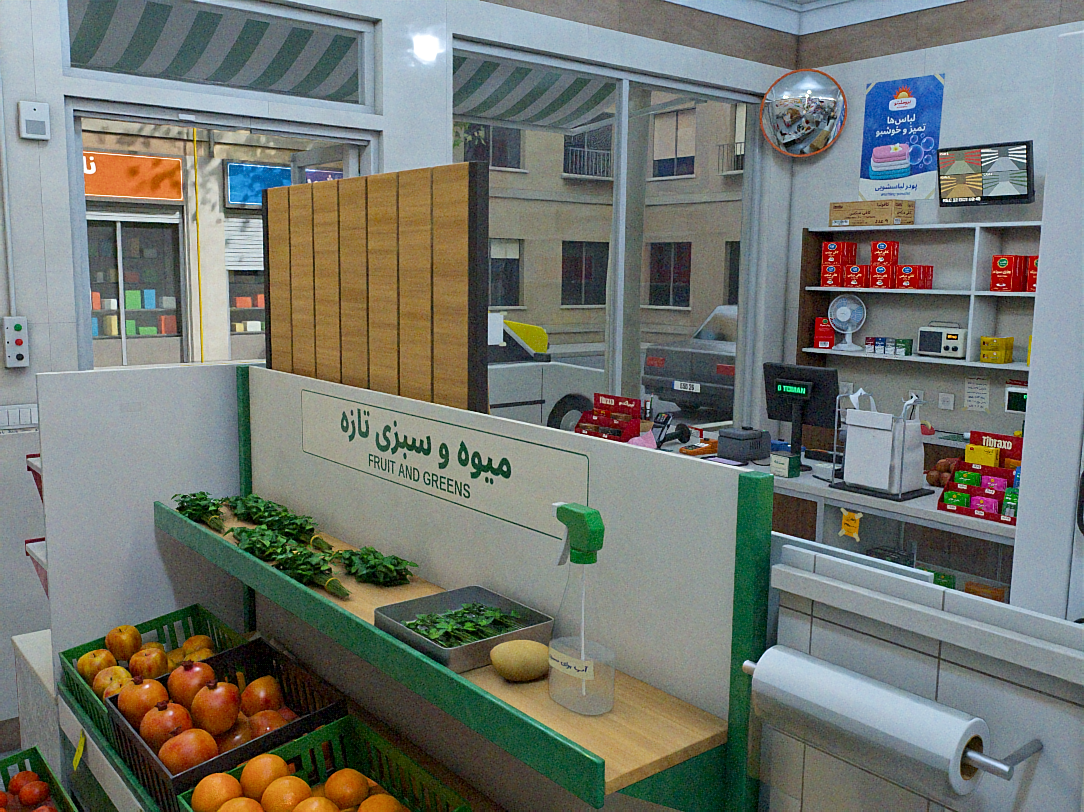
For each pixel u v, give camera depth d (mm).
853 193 5564
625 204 5150
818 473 3980
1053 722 888
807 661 999
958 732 861
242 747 1560
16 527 3419
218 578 2313
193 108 3630
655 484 1246
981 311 4872
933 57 5134
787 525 3879
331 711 1655
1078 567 930
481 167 1584
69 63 3415
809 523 3796
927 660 981
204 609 2190
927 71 5166
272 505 2053
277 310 2213
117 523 2152
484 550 1556
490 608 1482
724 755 1164
